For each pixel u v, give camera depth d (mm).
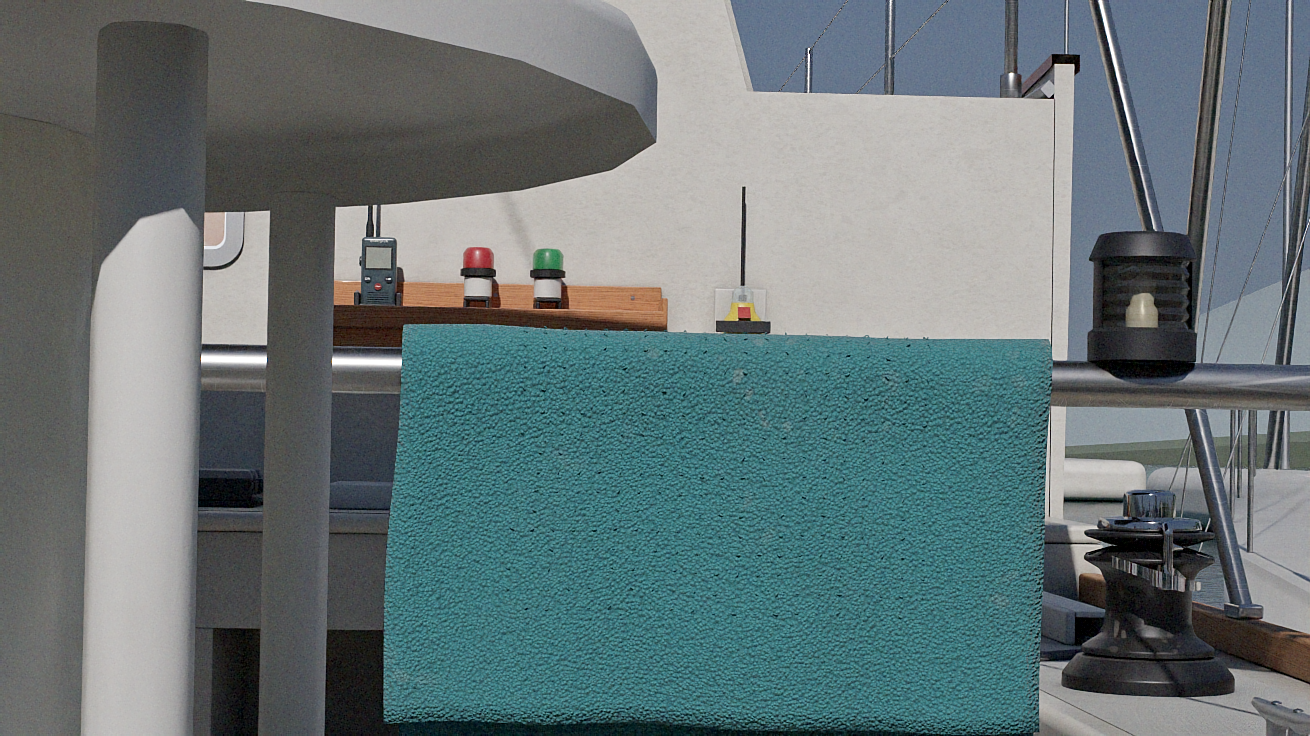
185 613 259
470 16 272
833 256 4255
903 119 4268
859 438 1293
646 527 1289
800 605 1284
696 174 4245
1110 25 3060
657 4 4250
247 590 3728
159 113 257
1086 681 2400
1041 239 4277
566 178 411
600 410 1287
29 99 473
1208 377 1315
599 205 4235
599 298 4218
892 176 4265
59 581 334
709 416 1290
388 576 1274
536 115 421
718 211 4246
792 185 4254
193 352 261
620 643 1287
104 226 258
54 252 330
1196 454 2913
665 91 4246
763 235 4249
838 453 1290
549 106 413
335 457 4197
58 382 332
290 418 436
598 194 4235
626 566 1287
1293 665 2586
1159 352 1296
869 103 4266
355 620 3736
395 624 1273
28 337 325
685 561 1289
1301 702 2333
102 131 259
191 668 261
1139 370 1315
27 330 324
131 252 257
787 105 4258
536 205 4228
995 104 4278
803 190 4255
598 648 1285
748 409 1288
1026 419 1296
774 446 1287
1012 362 1296
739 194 4249
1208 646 2425
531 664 1280
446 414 1281
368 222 4141
